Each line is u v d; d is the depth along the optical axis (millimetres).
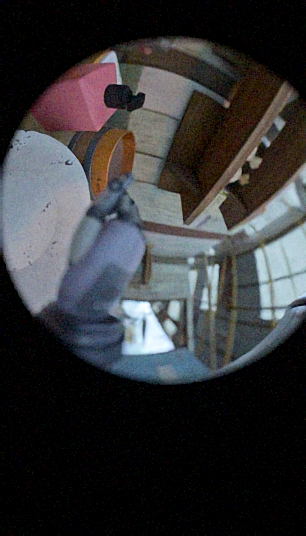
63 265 124
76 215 177
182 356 541
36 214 86
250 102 116
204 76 144
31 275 52
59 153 78
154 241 1194
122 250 56
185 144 332
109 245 50
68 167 110
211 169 277
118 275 50
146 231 974
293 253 863
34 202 79
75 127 75
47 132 64
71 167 115
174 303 3637
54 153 70
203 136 302
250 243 1746
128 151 334
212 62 97
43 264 86
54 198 129
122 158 356
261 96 83
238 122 166
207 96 186
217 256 2257
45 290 59
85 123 73
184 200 450
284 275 846
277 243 1267
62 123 61
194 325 1845
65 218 158
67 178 126
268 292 944
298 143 141
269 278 1020
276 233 1369
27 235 65
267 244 1493
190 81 165
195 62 107
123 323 2278
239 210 432
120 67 106
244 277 1632
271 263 1207
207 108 219
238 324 974
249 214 370
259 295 1058
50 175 96
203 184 311
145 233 1010
